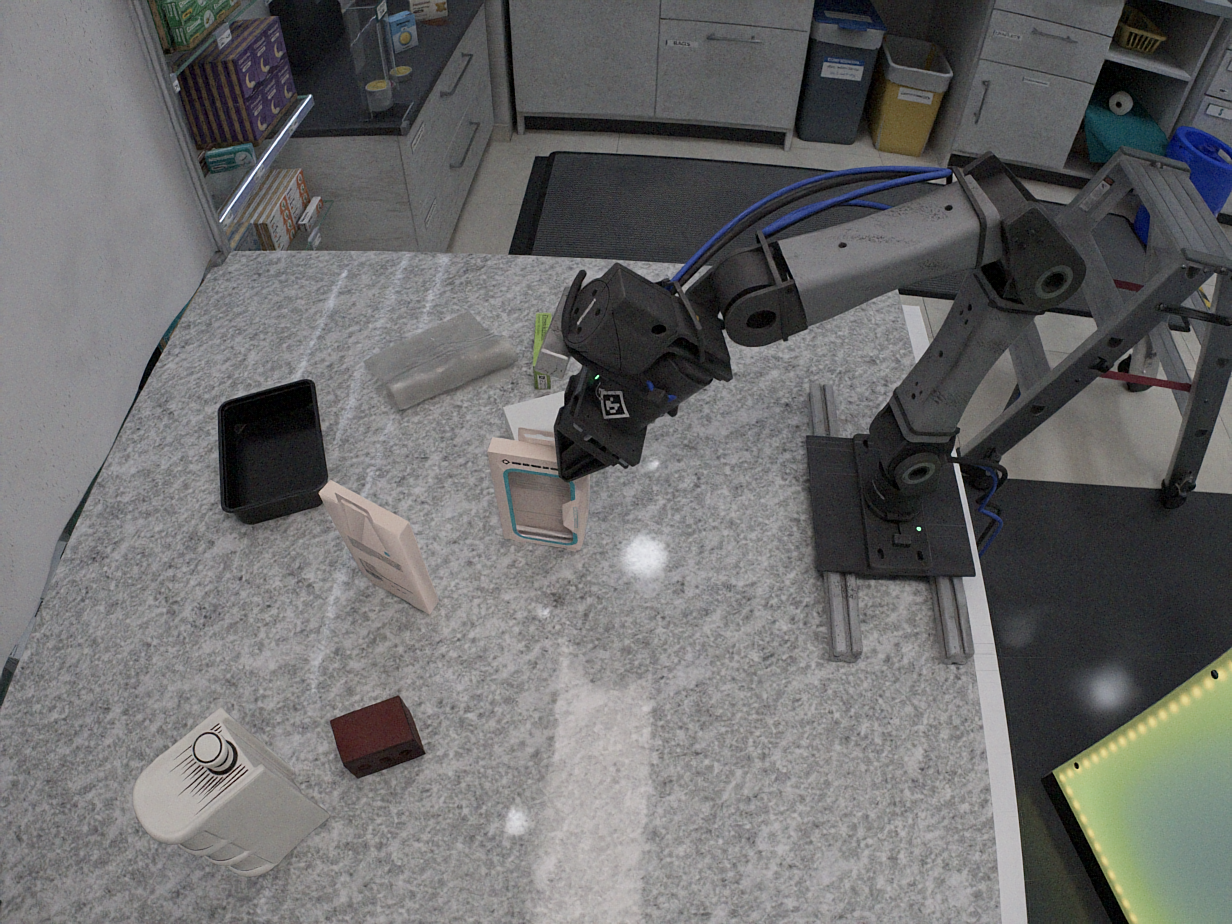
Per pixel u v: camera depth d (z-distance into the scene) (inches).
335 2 80.38
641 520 36.67
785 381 42.26
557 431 27.96
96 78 32.84
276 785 23.25
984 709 31.19
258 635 32.36
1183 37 91.06
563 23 96.76
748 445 39.52
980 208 21.61
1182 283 53.14
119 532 35.15
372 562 32.01
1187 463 69.71
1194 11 87.82
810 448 37.68
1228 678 36.62
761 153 110.33
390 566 31.15
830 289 23.01
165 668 31.04
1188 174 60.51
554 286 46.47
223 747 21.68
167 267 42.78
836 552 34.17
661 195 102.26
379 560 31.32
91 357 36.13
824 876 26.98
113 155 35.78
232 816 22.13
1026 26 89.37
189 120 57.34
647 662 32.39
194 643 31.89
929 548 33.90
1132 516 72.84
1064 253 22.35
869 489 35.10
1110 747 47.70
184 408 40.15
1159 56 93.96
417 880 26.54
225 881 25.75
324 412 40.17
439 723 30.45
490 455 30.80
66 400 34.19
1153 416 81.53
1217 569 68.80
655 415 26.91
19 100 28.09
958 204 22.33
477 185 103.46
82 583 33.26
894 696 31.52
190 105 56.18
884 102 106.39
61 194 32.29
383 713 28.60
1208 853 38.90
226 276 46.97
